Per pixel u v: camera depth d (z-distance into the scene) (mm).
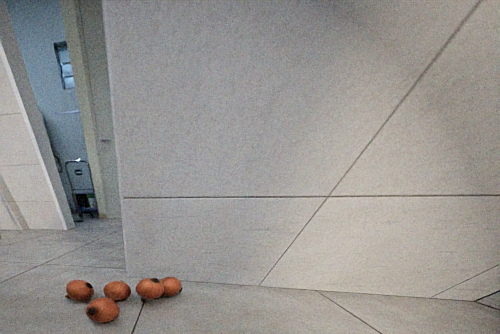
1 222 1554
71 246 986
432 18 188
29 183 1323
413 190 295
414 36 197
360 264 410
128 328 344
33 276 587
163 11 211
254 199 345
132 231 446
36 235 1319
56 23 2197
